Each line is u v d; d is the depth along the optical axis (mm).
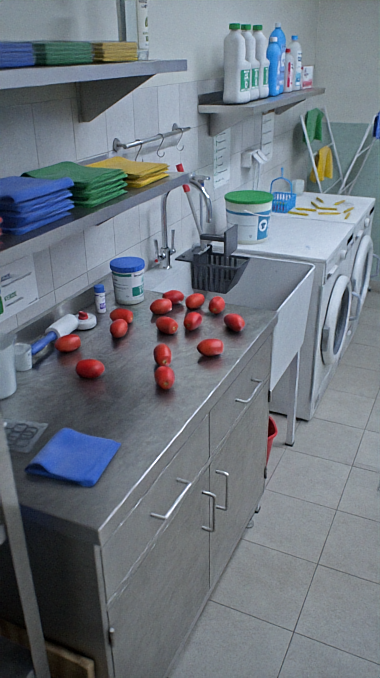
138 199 1599
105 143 1938
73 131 1776
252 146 3190
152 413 1395
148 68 1527
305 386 2827
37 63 1273
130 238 2192
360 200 3456
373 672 1757
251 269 2500
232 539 1953
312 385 2808
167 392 1479
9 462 975
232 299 2589
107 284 2060
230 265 2507
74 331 1803
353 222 3035
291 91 3126
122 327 1737
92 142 1872
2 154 1528
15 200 1223
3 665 1173
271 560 2143
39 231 1282
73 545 1111
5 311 1641
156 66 1561
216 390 1499
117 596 1216
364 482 2517
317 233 2869
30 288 1721
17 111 1549
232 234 2370
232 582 2058
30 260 1698
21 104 1559
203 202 2735
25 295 1706
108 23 1836
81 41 1734
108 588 1171
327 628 1892
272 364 2072
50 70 1192
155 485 1292
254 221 2666
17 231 1262
